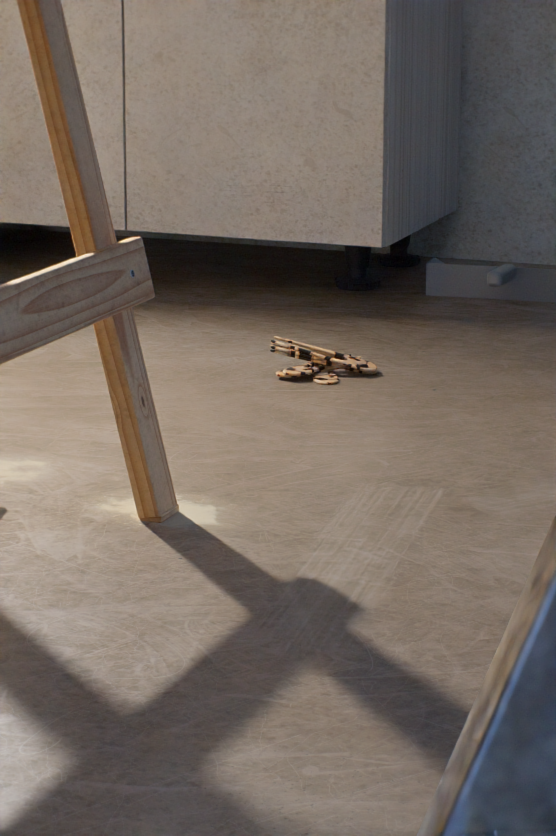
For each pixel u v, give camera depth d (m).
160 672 1.657
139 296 2.014
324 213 3.056
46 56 1.961
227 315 2.980
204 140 3.095
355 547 1.964
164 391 2.546
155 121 3.114
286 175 3.063
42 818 1.402
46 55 1.961
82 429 2.372
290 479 2.181
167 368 2.663
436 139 3.242
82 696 1.609
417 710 1.584
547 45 3.292
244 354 2.741
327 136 3.027
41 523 2.032
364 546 1.967
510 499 2.115
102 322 2.004
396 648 1.710
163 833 1.381
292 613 1.789
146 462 2.023
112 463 2.237
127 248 2.005
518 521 2.044
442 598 1.828
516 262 3.390
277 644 1.718
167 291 3.147
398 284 3.207
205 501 2.105
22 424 2.393
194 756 1.501
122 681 1.638
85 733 1.540
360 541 1.981
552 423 2.406
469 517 2.056
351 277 3.172
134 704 1.594
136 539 1.985
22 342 1.802
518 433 2.363
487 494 2.132
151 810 1.415
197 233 3.133
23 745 1.519
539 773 0.715
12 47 3.167
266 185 3.077
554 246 3.362
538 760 0.714
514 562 1.923
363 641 1.725
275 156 3.062
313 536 1.996
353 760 1.495
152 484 2.027
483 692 0.729
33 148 3.194
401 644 1.719
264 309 3.022
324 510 2.077
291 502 2.102
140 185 3.147
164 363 2.690
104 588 1.849
